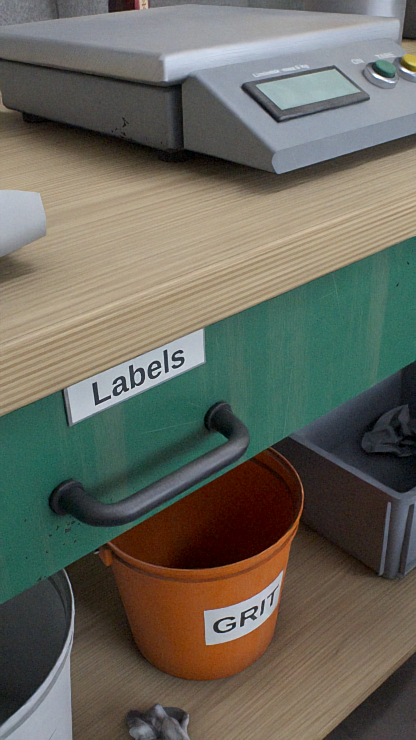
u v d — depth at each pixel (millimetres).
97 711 920
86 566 1134
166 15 644
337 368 535
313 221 399
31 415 368
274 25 548
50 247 381
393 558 1061
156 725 866
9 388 300
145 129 499
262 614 913
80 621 1043
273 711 912
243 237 383
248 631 912
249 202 430
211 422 457
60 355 311
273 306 462
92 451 405
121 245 379
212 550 1103
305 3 708
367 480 1021
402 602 1051
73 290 334
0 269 358
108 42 497
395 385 1425
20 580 405
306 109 457
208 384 448
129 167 503
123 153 536
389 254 526
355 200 427
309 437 1292
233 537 1081
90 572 1123
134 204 435
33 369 305
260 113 447
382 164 489
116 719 910
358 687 936
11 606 864
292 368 499
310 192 443
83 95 540
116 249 375
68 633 695
